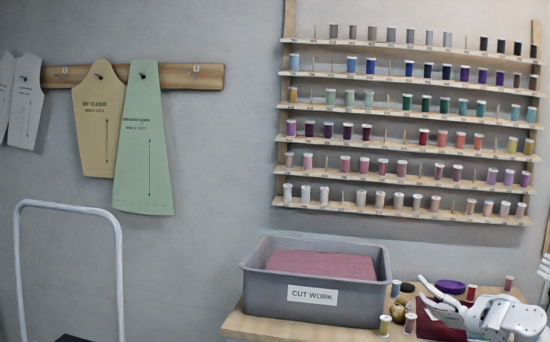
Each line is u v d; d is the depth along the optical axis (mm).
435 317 1119
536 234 1375
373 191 1471
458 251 1443
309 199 1466
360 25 1393
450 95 1371
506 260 1412
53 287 1813
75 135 1666
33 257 1811
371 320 1122
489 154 1303
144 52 1555
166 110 1572
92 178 1679
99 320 1787
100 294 1761
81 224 1724
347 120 1452
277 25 1447
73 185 1703
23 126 1650
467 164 1394
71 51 1615
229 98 1519
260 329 1116
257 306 1180
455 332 1099
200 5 1487
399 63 1388
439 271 1467
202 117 1549
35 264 1815
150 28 1536
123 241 1694
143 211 1592
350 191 1487
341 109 1377
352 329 1129
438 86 1374
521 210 1312
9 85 1658
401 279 1498
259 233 1575
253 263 1288
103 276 1742
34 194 1754
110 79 1552
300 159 1504
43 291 1831
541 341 797
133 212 1601
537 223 1369
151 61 1498
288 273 1141
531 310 848
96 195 1687
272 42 1460
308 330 1120
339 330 1123
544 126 1316
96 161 1614
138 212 1597
